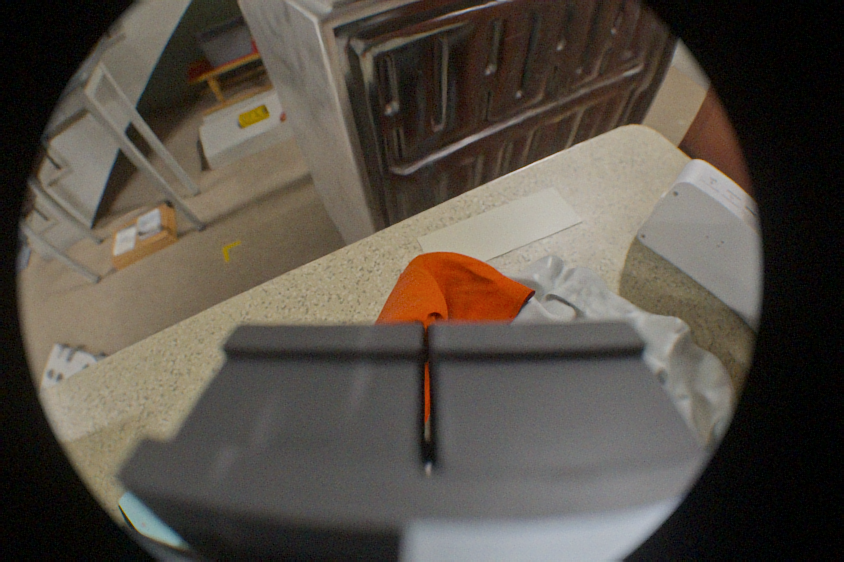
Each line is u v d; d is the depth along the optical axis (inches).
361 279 11.17
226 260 49.25
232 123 62.10
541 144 23.46
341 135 15.40
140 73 41.21
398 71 13.69
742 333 8.50
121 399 9.91
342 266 11.53
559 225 11.29
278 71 23.80
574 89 20.94
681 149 14.45
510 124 20.12
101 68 34.97
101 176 49.65
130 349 10.83
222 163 60.75
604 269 10.28
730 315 8.87
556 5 14.37
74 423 9.57
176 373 10.19
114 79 39.82
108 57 36.94
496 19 13.84
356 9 10.63
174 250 51.73
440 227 11.88
